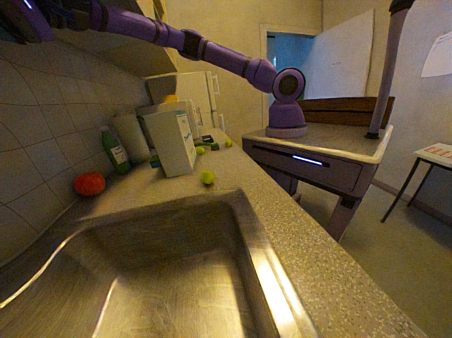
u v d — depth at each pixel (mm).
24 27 139
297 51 2218
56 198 279
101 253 262
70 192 326
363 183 321
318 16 1530
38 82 243
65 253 199
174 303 243
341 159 345
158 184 380
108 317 210
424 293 537
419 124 959
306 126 514
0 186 168
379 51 1091
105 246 264
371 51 1166
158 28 353
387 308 92
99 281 247
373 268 755
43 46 253
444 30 678
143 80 1039
